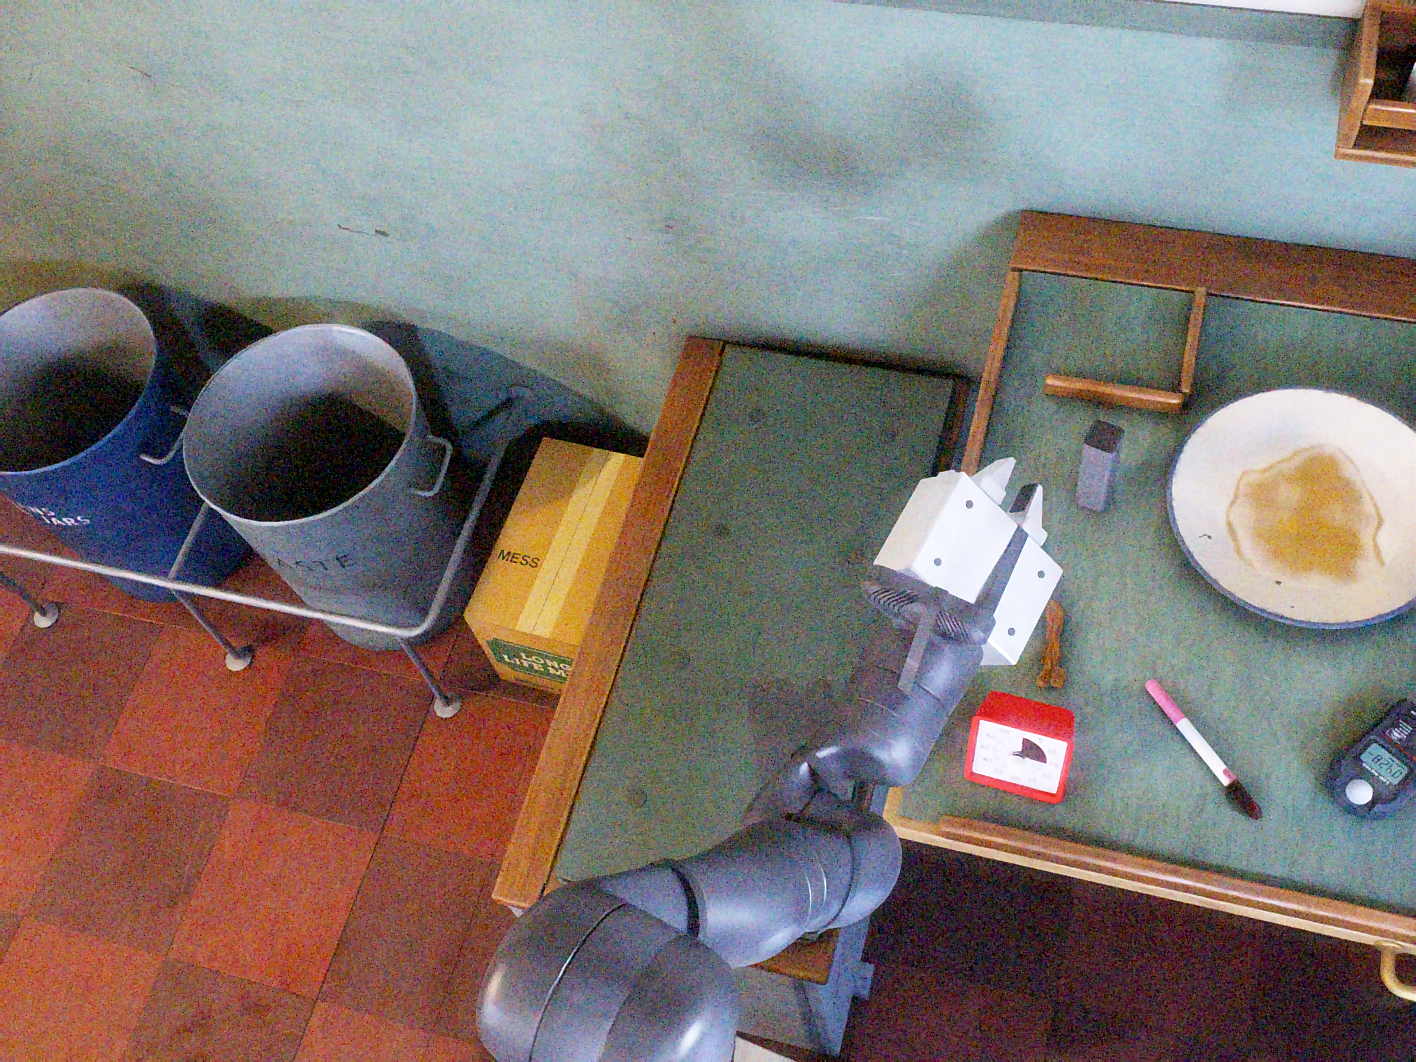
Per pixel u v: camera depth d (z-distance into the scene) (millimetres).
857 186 1577
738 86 1498
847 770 1018
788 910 848
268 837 2115
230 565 2325
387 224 1866
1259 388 1398
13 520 2442
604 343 1965
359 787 2134
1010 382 1437
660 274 1803
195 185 1906
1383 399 1376
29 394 2189
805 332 1824
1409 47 1231
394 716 2181
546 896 705
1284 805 1211
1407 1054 1793
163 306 2198
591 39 1497
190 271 2091
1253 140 1378
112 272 2152
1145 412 1402
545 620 1995
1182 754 1241
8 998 2050
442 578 2142
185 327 2234
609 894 717
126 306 2090
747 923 826
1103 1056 1836
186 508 2167
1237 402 1372
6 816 2184
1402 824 1191
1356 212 1418
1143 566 1327
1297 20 1249
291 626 2276
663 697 1624
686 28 1450
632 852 1545
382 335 2100
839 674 1610
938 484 1070
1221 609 1298
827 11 1384
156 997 2024
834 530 1696
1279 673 1264
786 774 989
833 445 1750
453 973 1988
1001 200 1536
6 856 2153
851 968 1819
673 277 1801
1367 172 1373
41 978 2058
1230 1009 1843
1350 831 1194
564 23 1488
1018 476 1386
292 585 2078
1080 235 1510
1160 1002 1857
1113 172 1460
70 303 2119
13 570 2394
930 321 1739
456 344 2067
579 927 685
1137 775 1238
